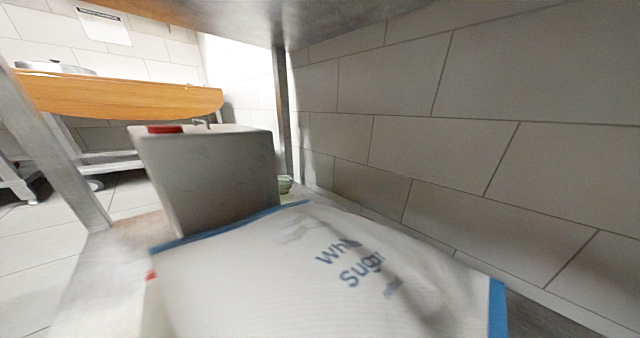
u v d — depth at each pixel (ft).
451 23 1.102
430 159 1.422
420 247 0.768
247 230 0.765
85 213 1.462
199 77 4.970
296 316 0.417
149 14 1.376
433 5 1.137
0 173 2.538
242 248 0.639
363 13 1.254
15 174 2.619
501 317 0.578
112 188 3.480
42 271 1.733
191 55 4.710
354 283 0.491
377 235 0.774
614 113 0.806
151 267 1.217
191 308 0.494
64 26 3.418
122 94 2.970
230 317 0.441
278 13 1.295
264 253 0.594
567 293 1.087
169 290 0.583
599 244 0.945
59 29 3.396
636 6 0.706
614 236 0.904
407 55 1.323
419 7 1.190
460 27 1.079
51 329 0.867
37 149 1.212
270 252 0.594
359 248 0.651
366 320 0.418
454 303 0.576
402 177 1.641
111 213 2.687
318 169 2.529
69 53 3.550
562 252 1.051
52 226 2.362
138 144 0.928
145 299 0.870
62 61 3.531
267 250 0.605
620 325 0.975
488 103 1.089
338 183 2.309
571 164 0.933
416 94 1.357
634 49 0.733
